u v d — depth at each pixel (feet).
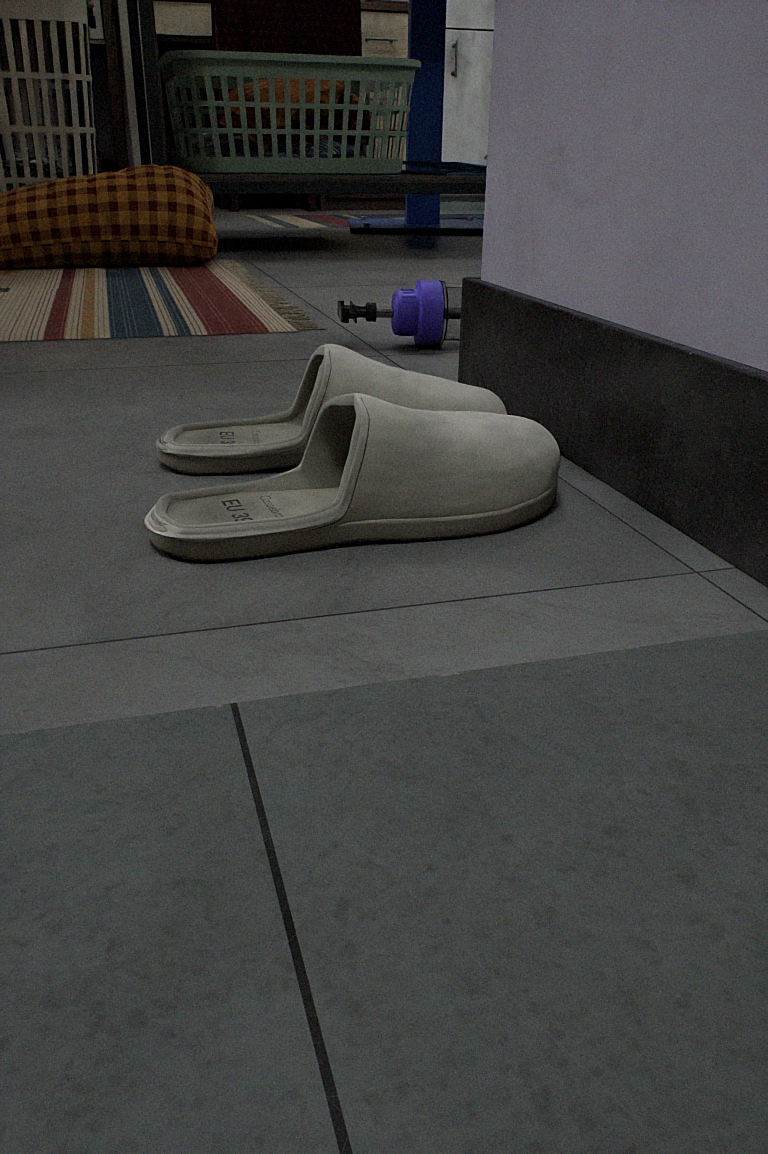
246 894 0.879
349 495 1.632
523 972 0.798
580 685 1.235
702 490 1.665
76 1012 0.756
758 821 0.983
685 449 1.703
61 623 1.386
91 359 3.193
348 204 12.602
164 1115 0.676
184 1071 0.708
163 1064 0.714
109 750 1.091
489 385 2.578
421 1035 0.739
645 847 0.945
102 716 1.157
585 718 1.162
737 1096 0.694
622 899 0.878
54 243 5.513
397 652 1.314
